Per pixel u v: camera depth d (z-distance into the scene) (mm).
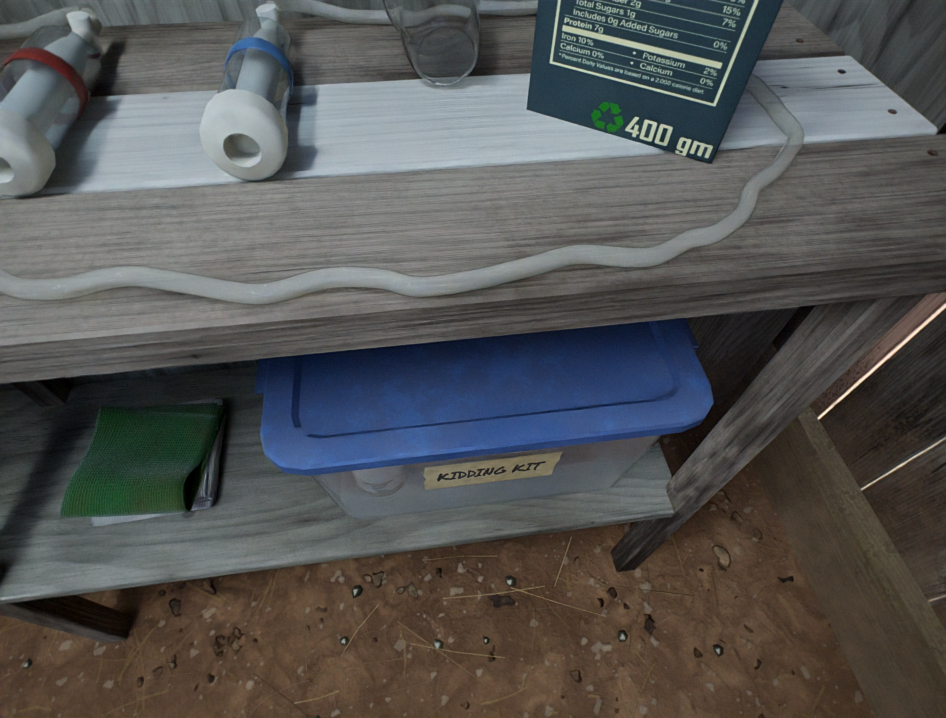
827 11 522
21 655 890
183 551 682
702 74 306
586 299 281
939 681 731
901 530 811
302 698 857
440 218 307
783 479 1015
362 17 466
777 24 465
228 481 739
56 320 259
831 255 292
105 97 382
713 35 290
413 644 905
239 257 286
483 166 338
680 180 331
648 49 311
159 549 684
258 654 894
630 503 726
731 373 1085
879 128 367
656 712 850
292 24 456
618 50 319
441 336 290
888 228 305
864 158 347
